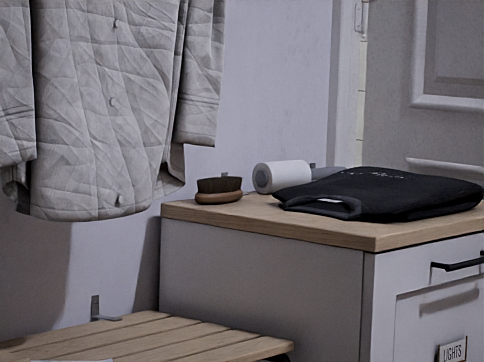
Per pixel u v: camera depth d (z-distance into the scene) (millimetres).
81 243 2222
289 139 2634
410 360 2203
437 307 2255
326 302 2137
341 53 2702
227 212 2248
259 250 2210
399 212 2199
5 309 2107
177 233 2314
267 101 2569
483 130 2635
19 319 2131
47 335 2116
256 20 2521
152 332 2165
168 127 2028
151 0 1977
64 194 1856
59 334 2125
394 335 2145
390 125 2768
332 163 2726
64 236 2190
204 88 2070
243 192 2495
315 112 2693
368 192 2322
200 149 2431
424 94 2724
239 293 2241
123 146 1948
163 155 2030
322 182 2401
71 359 1981
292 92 2628
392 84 2759
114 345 2072
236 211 2263
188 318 2269
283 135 2618
